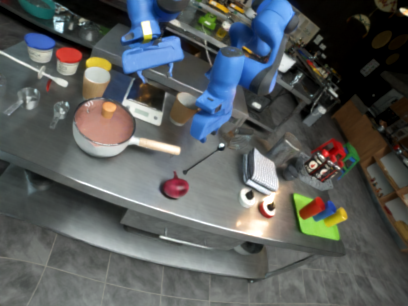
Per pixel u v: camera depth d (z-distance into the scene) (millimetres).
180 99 958
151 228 813
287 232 919
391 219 3645
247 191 909
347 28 6151
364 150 4575
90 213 1149
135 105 881
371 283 2354
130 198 668
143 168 757
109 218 1192
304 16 5771
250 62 674
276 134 3248
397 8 5777
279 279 1739
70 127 696
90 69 754
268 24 691
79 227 1071
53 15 1955
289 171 1097
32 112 644
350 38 6364
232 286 1509
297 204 1069
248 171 960
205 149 970
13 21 1961
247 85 695
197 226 768
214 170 921
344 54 6784
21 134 583
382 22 5995
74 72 841
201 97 680
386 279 2574
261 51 1141
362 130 4767
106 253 1244
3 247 969
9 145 546
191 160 891
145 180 734
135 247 1169
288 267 1309
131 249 1151
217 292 1428
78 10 2734
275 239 860
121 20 3141
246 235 816
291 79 2534
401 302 2421
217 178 903
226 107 703
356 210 3330
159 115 917
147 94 941
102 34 2254
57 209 1058
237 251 1424
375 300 2196
